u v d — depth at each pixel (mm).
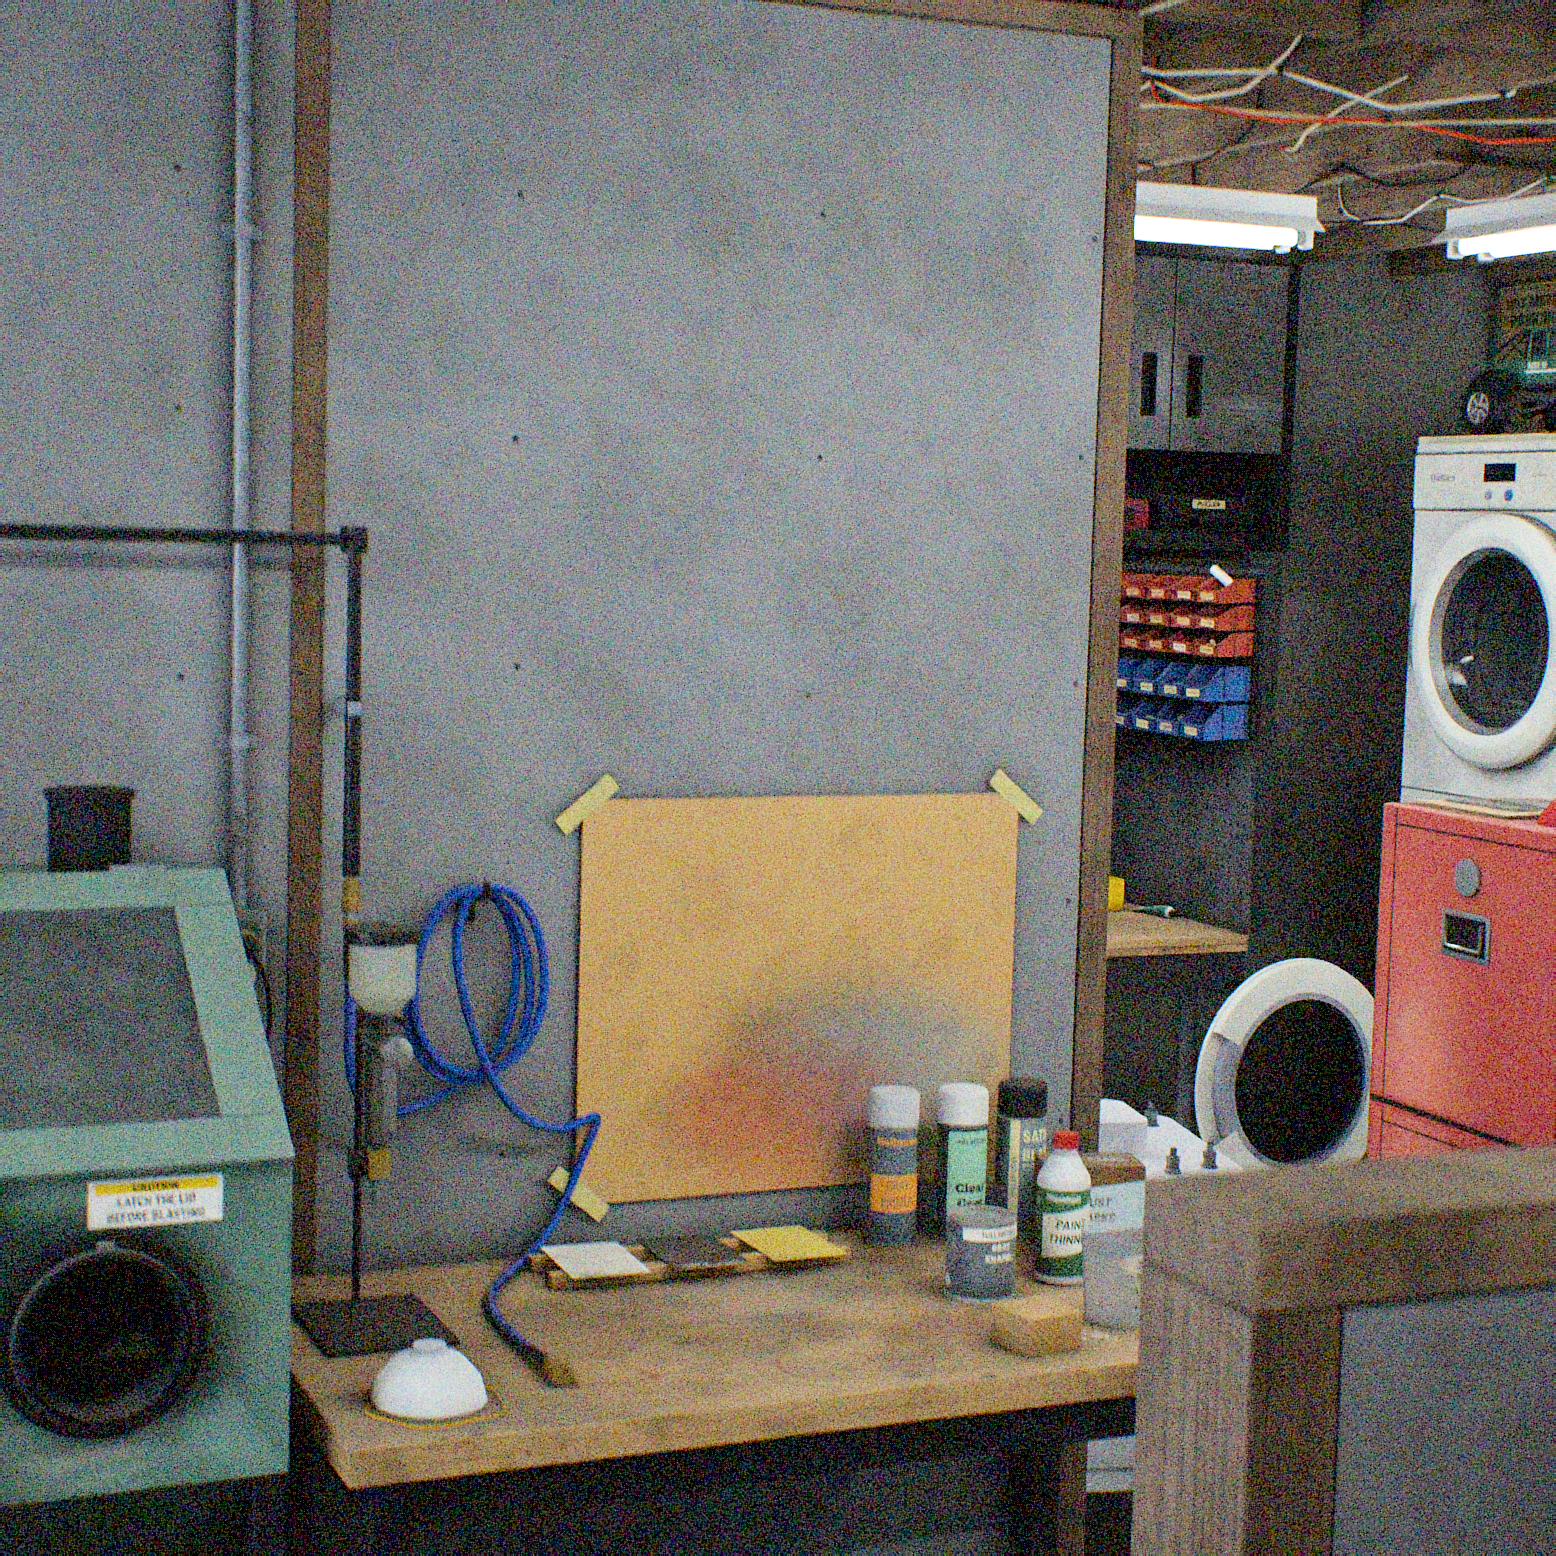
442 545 3254
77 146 3042
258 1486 2696
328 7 3136
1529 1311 1153
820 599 3459
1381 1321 1123
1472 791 5870
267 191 3131
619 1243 3434
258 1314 2676
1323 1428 1113
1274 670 5884
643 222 3316
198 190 3100
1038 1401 2966
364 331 3191
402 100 3183
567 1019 3377
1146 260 6388
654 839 3390
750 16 3345
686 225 3338
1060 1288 3295
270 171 3130
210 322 3119
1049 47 3513
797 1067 3499
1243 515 6642
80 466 3077
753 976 3462
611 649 3353
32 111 3020
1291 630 7040
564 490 3308
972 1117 3471
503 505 3279
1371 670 7151
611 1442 2767
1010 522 3557
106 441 3086
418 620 3251
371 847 3255
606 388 3317
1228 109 4311
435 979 3303
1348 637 7112
